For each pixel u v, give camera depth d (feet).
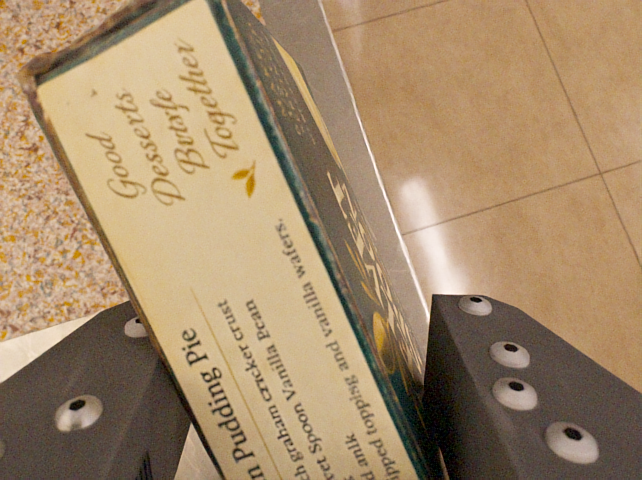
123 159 0.239
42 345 1.040
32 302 1.049
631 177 4.458
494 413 0.221
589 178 4.444
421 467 0.247
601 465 0.197
